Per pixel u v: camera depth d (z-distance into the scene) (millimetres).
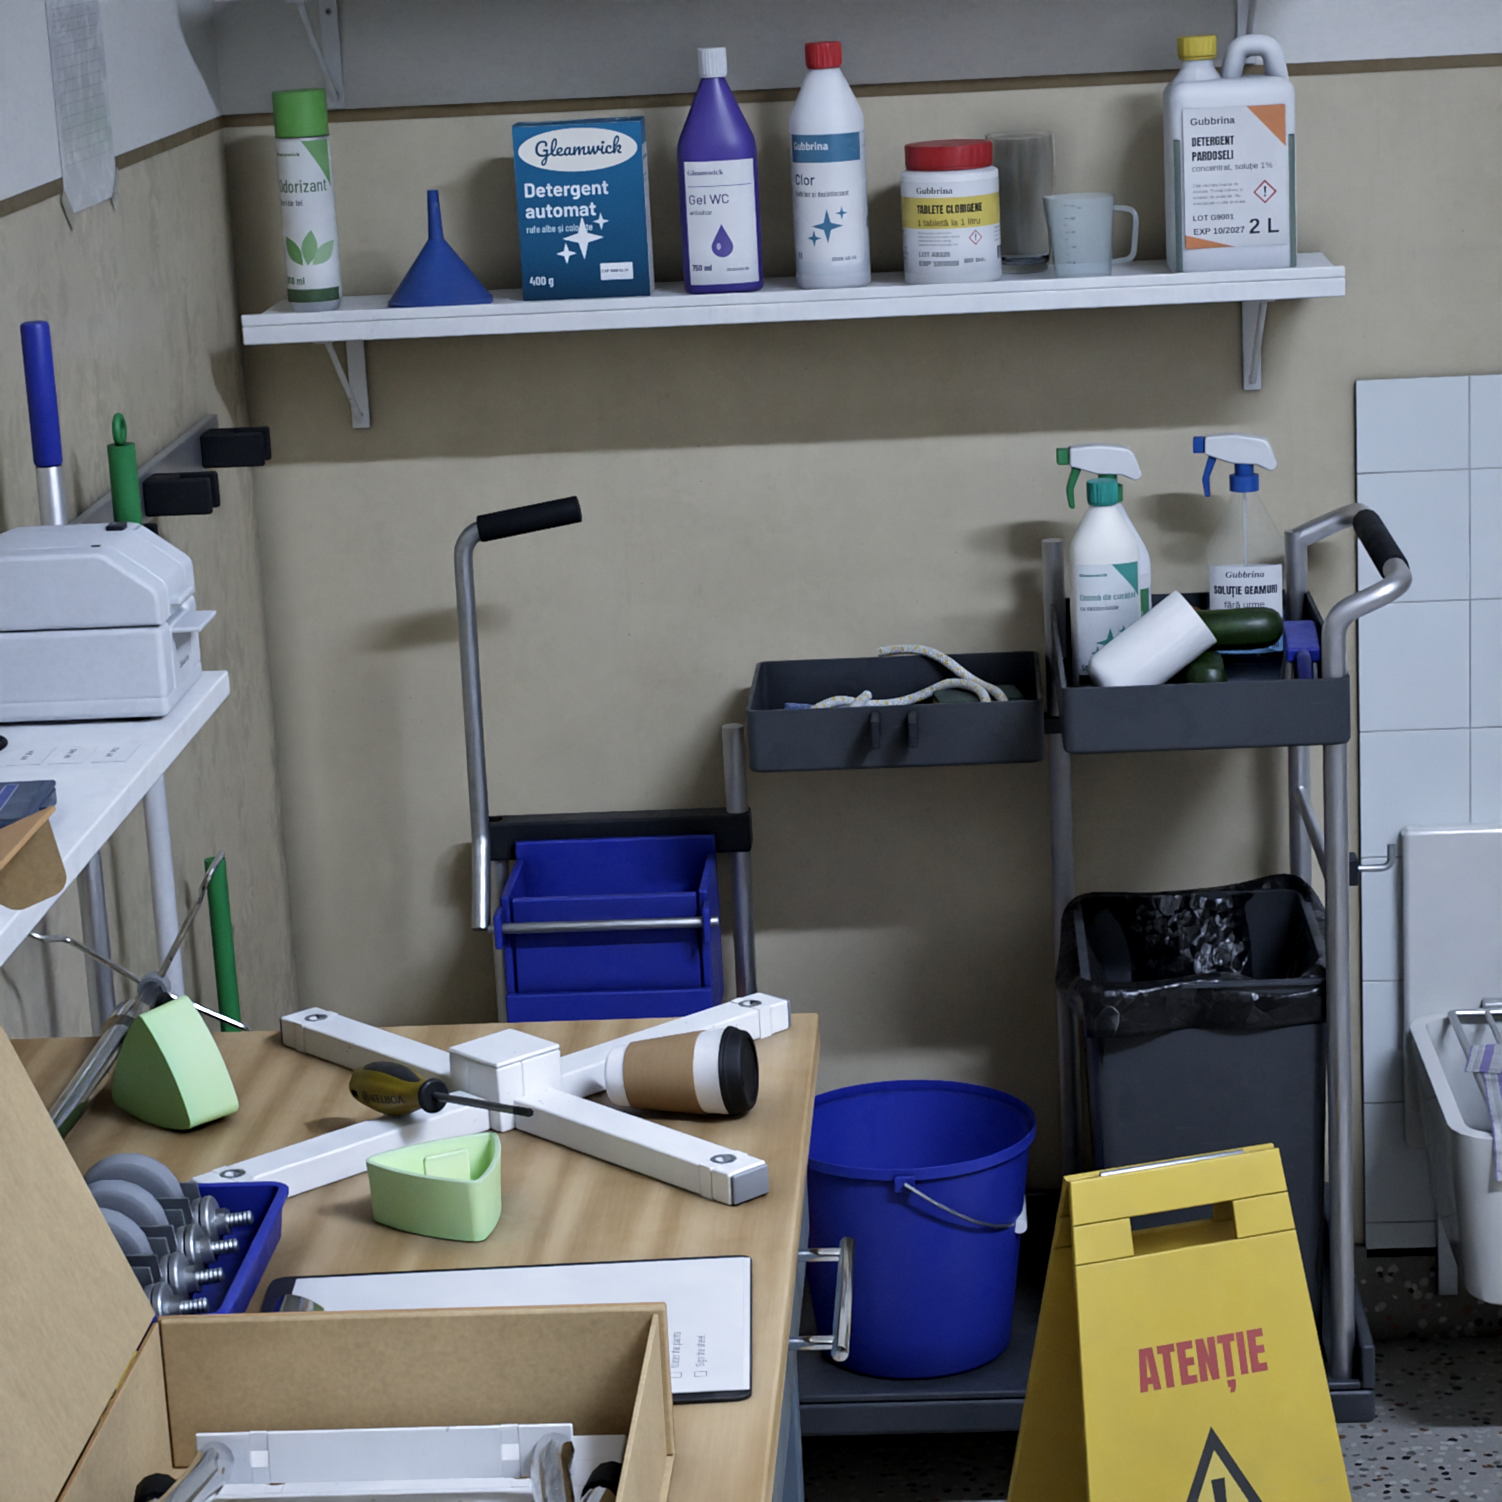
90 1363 1997
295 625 4191
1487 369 4048
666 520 4138
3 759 2609
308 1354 2107
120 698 2693
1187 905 4066
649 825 4135
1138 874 4212
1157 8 3970
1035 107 4002
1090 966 3901
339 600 4181
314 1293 2376
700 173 3893
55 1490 1885
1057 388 4078
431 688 4201
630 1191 2540
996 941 4241
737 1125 2659
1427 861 4151
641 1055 2674
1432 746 4148
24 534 2759
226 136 4057
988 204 3870
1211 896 4066
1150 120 4000
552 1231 2473
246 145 4058
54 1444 1908
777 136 4025
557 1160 2607
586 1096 2736
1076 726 3660
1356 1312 3878
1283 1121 3788
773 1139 2627
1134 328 4057
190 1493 1944
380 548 4163
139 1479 2048
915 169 3869
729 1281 2360
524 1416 2110
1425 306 4034
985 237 3874
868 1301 3860
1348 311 4040
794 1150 2602
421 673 4197
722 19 3997
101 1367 2009
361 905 4271
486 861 3994
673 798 4219
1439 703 4136
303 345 4110
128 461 3266
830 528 4130
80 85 3399
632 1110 2703
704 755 4204
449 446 4130
